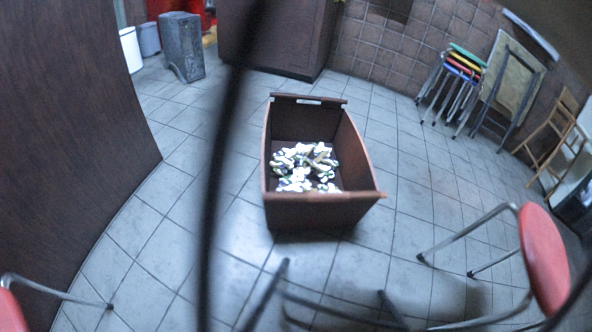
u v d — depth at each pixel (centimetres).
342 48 142.1
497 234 70.5
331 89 135.1
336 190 73.7
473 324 24.0
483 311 46.5
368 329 47.4
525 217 23.8
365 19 118.5
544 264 16.5
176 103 109.2
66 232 37.5
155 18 152.6
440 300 52.3
